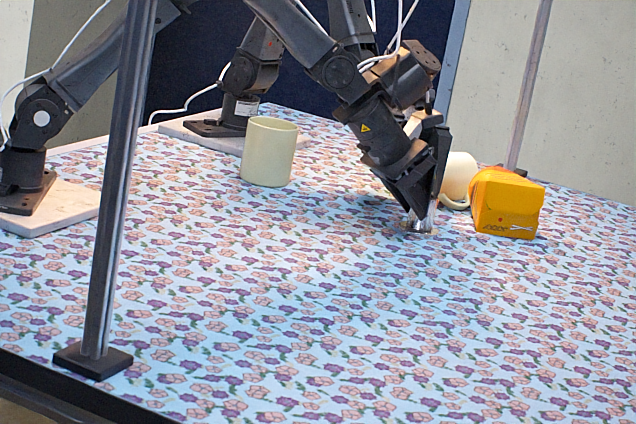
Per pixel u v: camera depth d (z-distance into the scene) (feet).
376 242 5.876
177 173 6.383
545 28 7.421
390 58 5.786
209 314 4.646
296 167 6.929
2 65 10.993
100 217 3.879
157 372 4.079
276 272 5.226
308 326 4.713
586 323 5.304
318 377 4.279
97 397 3.888
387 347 4.653
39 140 5.285
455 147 11.095
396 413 4.111
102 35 5.368
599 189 10.590
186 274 5.007
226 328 4.548
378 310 5.012
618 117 10.410
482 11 10.767
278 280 5.137
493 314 5.208
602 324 5.328
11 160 5.309
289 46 5.530
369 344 4.650
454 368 4.571
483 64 10.848
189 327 4.492
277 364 4.322
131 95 3.752
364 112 5.713
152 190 6.020
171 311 4.605
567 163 10.674
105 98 12.200
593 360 4.894
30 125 5.253
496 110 10.870
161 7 5.278
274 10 5.435
